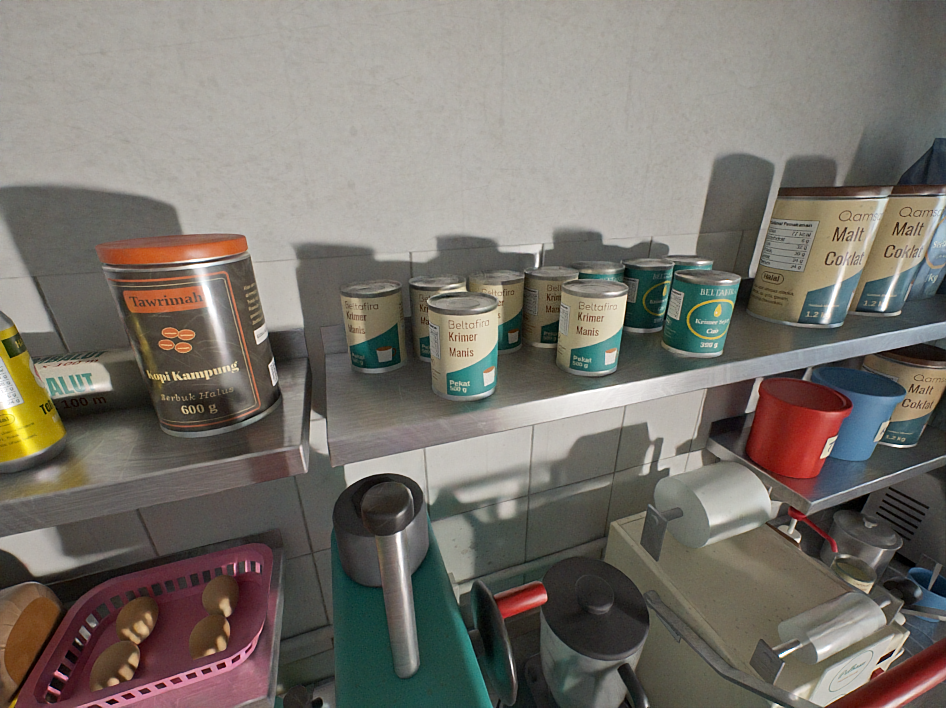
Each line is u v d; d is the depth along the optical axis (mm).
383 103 465
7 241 404
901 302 649
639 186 612
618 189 603
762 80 613
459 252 560
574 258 622
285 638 718
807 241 577
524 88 508
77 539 535
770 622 574
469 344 394
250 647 485
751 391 892
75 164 399
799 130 671
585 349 457
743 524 642
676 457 893
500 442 711
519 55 492
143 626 495
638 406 792
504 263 588
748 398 898
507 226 568
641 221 636
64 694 445
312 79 435
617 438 807
